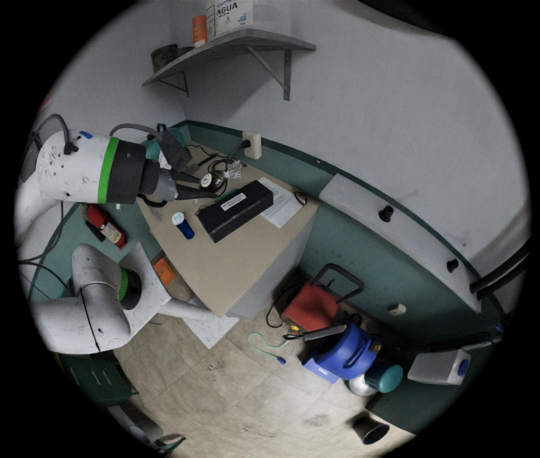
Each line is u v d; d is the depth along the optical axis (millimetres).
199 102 683
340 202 427
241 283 453
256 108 523
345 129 385
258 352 935
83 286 151
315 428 441
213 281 453
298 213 608
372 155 381
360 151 400
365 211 410
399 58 140
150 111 645
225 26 149
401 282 581
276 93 428
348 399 605
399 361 698
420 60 105
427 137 229
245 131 618
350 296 586
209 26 184
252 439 367
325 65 272
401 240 351
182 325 1014
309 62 287
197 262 488
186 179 306
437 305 448
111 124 472
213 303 412
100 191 124
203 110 714
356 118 339
